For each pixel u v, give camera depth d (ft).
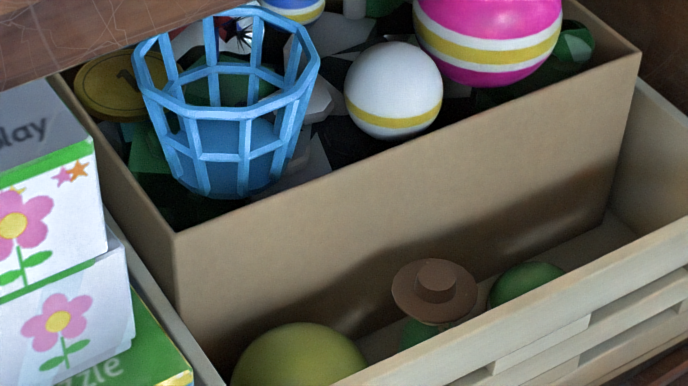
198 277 1.410
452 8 1.517
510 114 1.546
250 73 1.528
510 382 1.497
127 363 1.204
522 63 1.545
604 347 1.603
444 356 1.372
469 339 1.378
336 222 1.487
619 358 1.627
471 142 1.537
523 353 1.469
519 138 1.589
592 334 1.538
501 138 1.567
